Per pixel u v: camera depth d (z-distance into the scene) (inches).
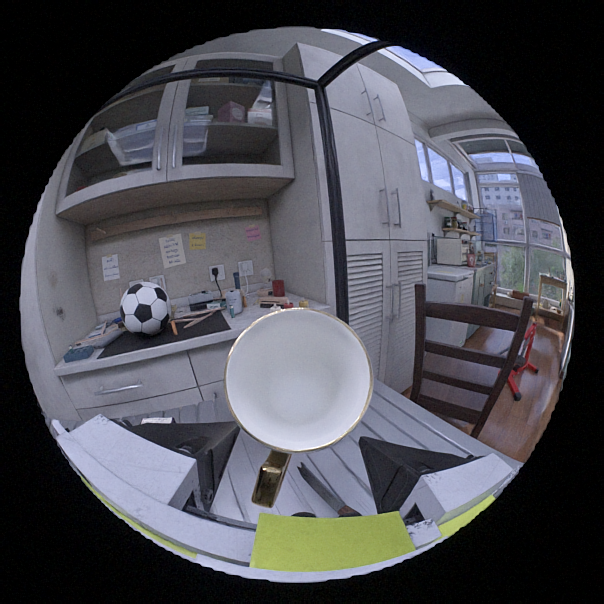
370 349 40.76
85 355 17.94
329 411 6.65
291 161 32.61
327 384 7.71
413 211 39.94
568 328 28.69
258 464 13.25
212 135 29.39
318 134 26.51
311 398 7.68
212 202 40.70
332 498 9.81
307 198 31.98
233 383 4.63
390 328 42.36
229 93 27.06
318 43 25.81
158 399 23.24
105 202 22.62
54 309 17.04
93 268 30.79
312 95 24.25
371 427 15.92
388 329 42.07
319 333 5.82
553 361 37.94
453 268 71.02
